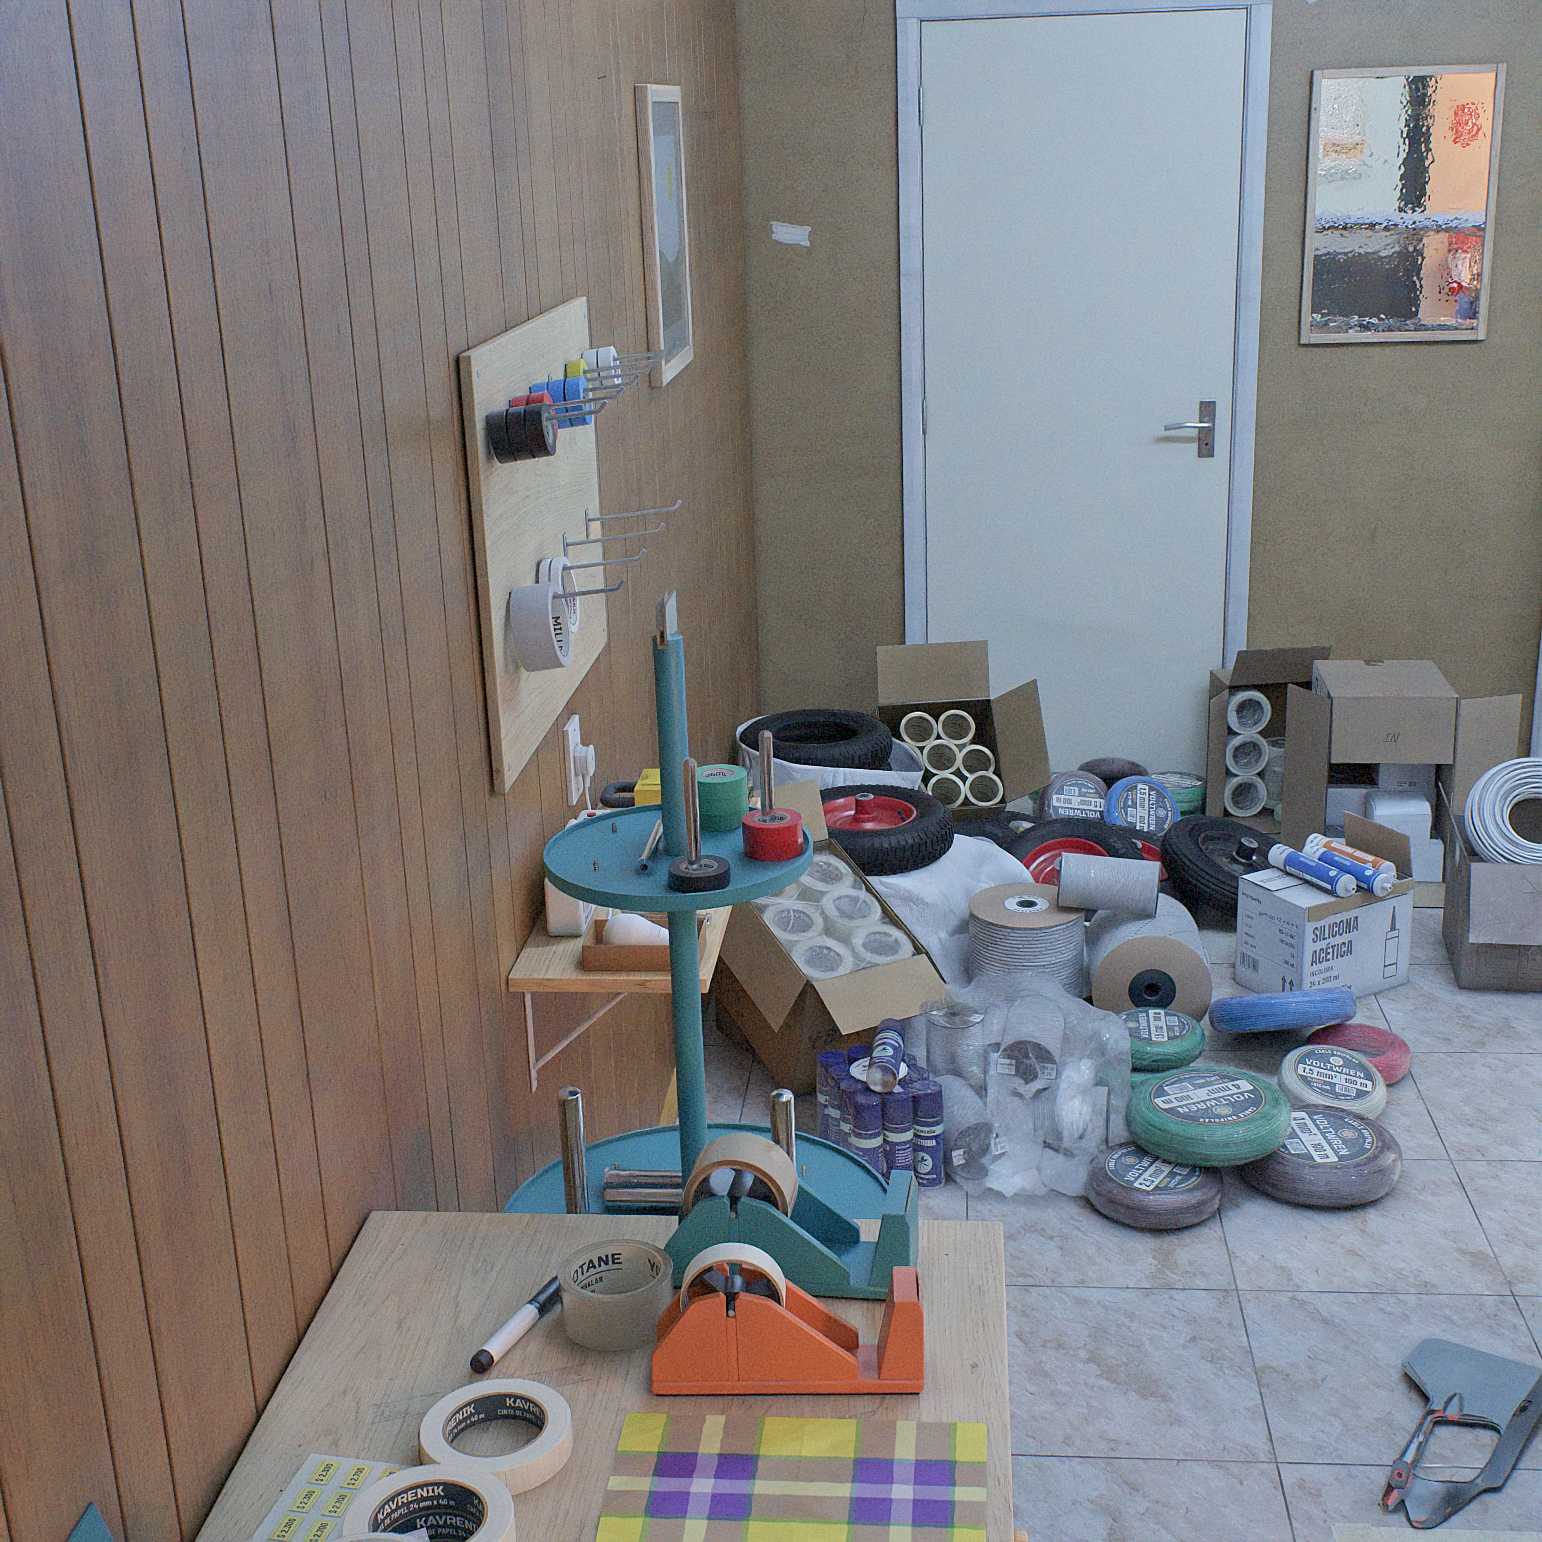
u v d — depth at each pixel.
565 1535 1.450
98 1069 1.312
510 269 2.512
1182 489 5.263
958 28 4.956
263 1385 1.617
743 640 5.121
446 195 2.203
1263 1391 2.963
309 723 1.736
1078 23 4.928
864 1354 1.622
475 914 2.320
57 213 1.258
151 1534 1.394
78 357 1.287
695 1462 1.522
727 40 4.829
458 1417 1.561
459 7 2.263
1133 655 5.414
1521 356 5.080
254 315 1.606
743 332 5.151
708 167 4.460
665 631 1.968
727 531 4.787
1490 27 4.847
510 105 2.516
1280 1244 3.340
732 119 4.926
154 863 1.404
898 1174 1.752
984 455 5.281
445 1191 2.181
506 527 2.403
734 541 4.931
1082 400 5.213
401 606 2.021
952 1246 1.801
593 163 3.077
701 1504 1.476
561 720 2.817
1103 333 5.156
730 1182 1.753
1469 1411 2.877
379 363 1.952
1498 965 4.231
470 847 2.298
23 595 1.211
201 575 1.493
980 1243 1.804
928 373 5.227
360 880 1.881
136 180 1.378
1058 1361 3.051
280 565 1.665
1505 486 5.185
